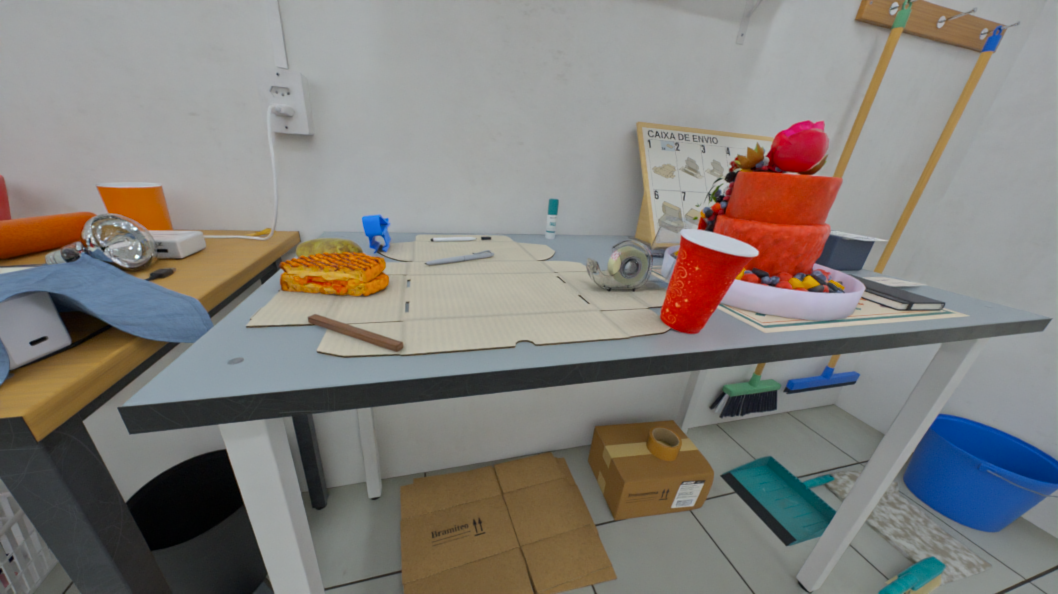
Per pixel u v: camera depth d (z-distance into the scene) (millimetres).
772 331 427
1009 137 1115
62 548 301
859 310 520
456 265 584
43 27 550
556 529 952
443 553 875
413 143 748
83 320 339
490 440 1144
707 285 367
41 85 573
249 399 258
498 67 735
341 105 689
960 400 1238
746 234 519
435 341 342
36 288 257
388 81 694
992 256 1157
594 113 823
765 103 929
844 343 429
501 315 410
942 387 625
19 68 560
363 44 661
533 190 857
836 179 473
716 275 360
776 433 1408
